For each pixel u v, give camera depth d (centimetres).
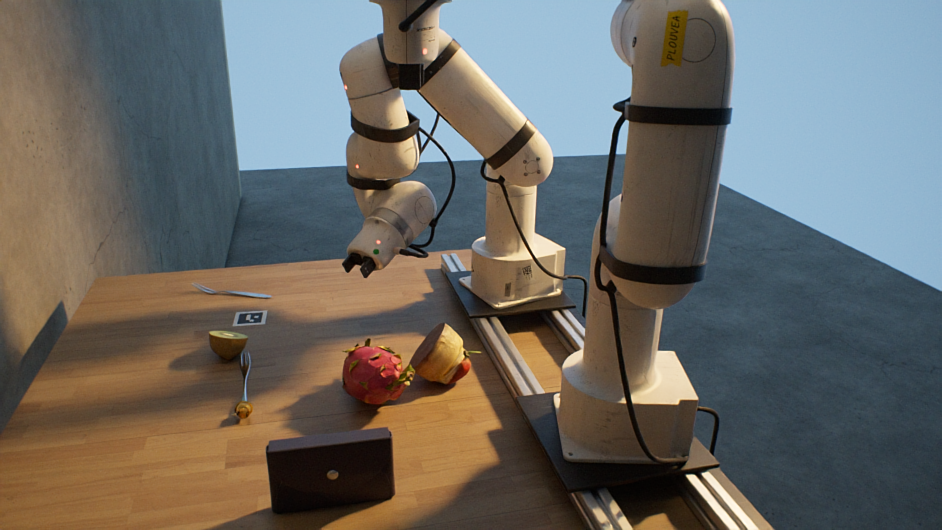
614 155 60.0
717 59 52.3
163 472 77.8
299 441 70.0
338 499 72.9
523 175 96.9
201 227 303.0
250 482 76.5
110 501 73.2
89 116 153.6
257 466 79.1
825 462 226.0
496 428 86.6
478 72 91.2
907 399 261.2
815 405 257.3
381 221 103.9
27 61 119.7
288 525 70.5
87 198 148.4
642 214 57.1
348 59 98.2
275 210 469.8
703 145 54.5
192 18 317.2
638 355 72.7
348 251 104.8
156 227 214.1
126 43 191.3
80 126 146.9
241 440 83.6
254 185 526.7
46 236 123.5
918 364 285.9
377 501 74.1
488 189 109.7
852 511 204.4
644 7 54.7
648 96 53.8
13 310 107.4
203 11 356.7
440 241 417.1
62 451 80.8
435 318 114.8
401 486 76.3
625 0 62.5
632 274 59.3
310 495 71.9
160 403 90.6
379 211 105.1
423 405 91.1
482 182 541.2
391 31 61.9
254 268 133.7
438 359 92.0
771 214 474.9
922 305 340.1
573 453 75.5
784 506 206.6
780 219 464.9
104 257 157.8
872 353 294.5
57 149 132.1
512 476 78.1
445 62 89.2
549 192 517.6
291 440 70.1
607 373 74.0
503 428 86.6
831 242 424.0
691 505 72.9
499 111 92.6
